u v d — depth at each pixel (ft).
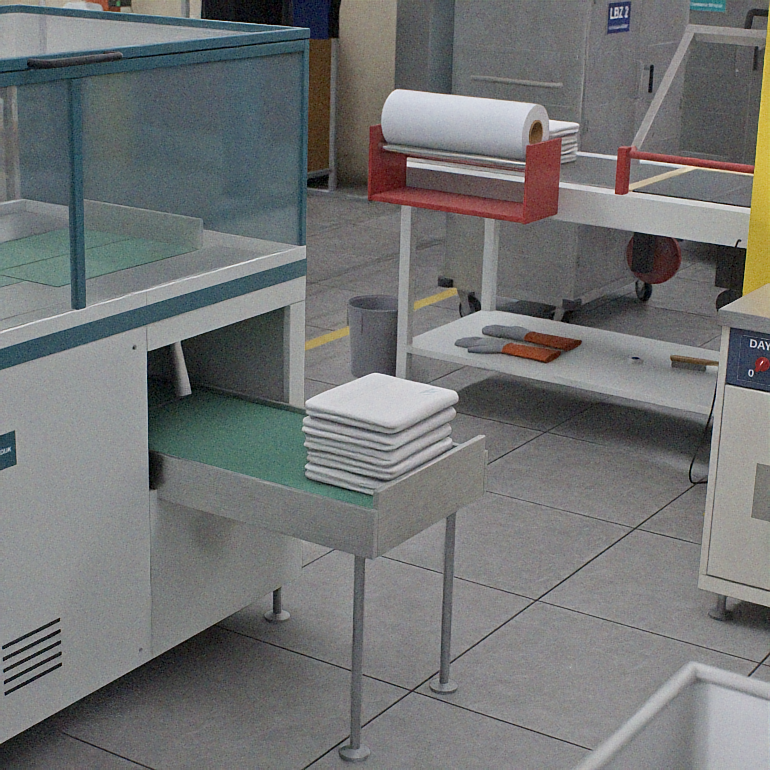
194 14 33.103
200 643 12.625
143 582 11.381
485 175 17.064
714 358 18.038
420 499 10.790
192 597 11.906
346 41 31.245
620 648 12.743
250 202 12.414
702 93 25.108
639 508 15.636
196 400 12.523
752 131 24.811
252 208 12.417
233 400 12.548
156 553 11.445
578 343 18.388
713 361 17.458
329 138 31.725
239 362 12.853
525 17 20.181
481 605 13.438
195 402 12.474
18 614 10.348
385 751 11.134
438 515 11.045
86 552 10.802
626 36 20.642
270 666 12.291
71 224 10.149
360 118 31.488
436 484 10.939
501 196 16.952
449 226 21.515
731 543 12.968
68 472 10.503
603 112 20.483
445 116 16.343
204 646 12.578
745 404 12.619
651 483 16.301
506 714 11.681
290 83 11.947
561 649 12.701
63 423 10.375
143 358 10.927
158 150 12.795
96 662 11.104
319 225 27.953
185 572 11.776
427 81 29.219
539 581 13.933
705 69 24.977
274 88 12.037
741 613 13.418
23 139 13.579
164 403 12.424
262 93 12.108
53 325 10.128
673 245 18.327
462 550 14.535
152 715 11.517
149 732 11.287
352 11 31.009
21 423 10.049
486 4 20.435
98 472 10.754
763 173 14.484
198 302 11.307
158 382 12.938
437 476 10.930
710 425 18.121
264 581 12.669
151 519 11.326
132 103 12.828
